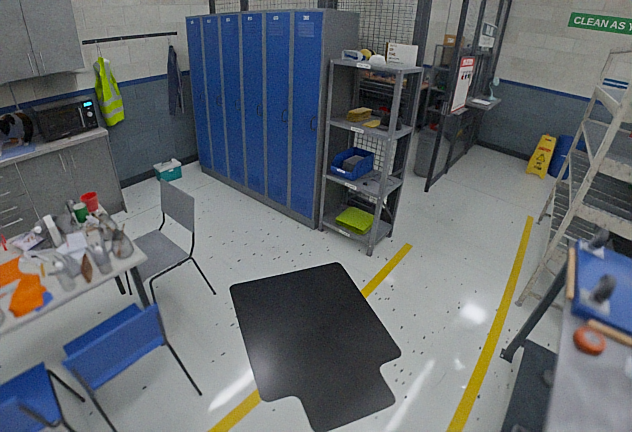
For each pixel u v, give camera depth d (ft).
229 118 10.198
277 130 8.914
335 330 6.536
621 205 5.651
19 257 4.552
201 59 9.977
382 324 6.653
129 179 11.781
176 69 11.057
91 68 9.109
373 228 8.160
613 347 2.727
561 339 2.868
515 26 13.295
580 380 2.458
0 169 6.836
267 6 13.236
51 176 7.915
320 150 8.283
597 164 4.843
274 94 8.424
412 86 7.502
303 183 9.060
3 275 4.182
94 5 8.356
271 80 8.284
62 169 8.089
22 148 7.516
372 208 10.093
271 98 8.561
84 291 4.135
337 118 7.935
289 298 7.307
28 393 3.588
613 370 2.507
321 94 7.408
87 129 8.519
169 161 12.322
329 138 8.382
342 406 5.094
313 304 7.160
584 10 11.125
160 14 10.017
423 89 16.706
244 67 8.770
